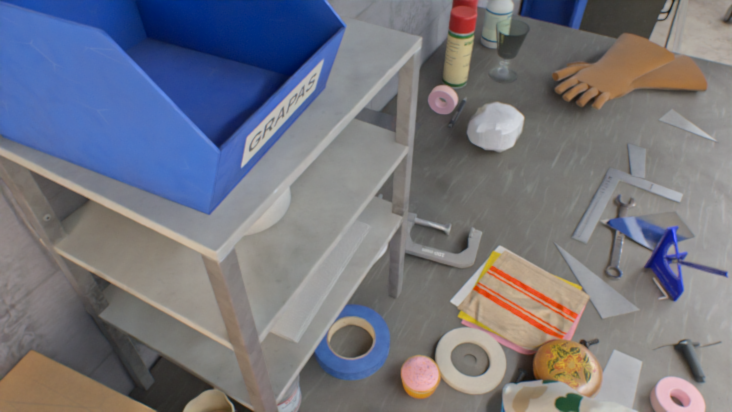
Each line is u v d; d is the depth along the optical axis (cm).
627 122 135.4
